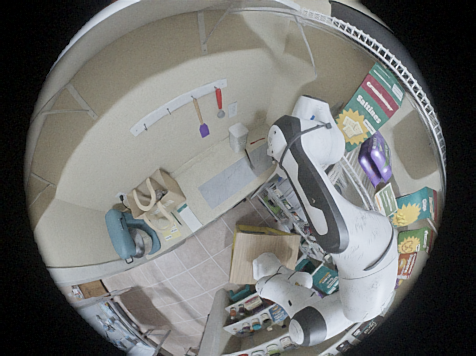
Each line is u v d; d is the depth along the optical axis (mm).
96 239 310
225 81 473
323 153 183
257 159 938
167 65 268
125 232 455
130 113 315
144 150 506
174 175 847
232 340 325
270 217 1637
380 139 187
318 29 179
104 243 357
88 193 328
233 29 244
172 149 653
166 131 523
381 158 168
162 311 881
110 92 189
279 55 465
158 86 317
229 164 923
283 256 648
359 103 157
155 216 689
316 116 207
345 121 226
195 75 376
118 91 212
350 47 140
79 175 237
